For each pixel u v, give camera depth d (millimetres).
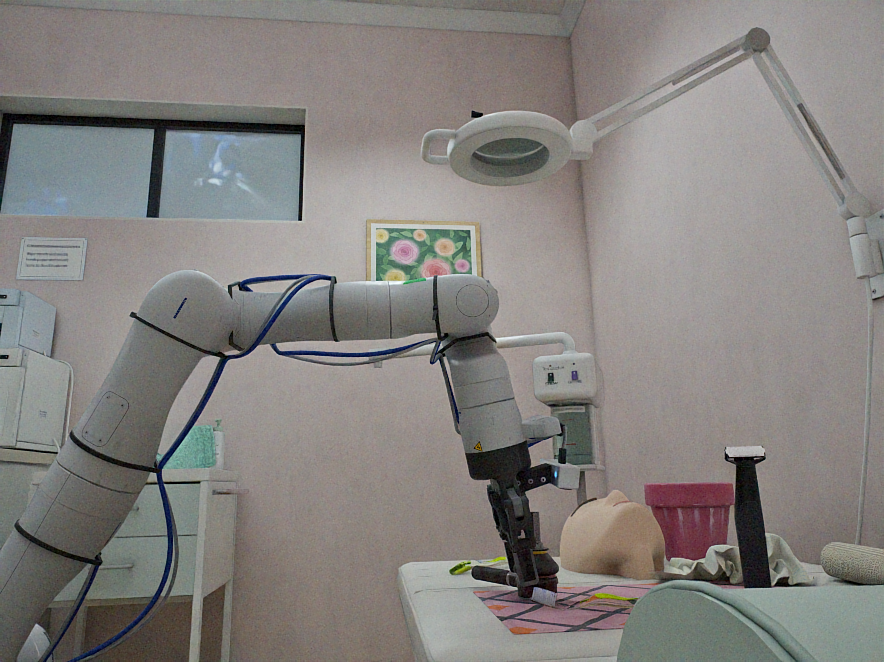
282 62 2549
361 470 2210
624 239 2138
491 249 2460
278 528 2135
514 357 2368
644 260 1980
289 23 2595
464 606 710
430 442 2259
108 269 2276
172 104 2464
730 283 1504
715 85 1573
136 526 1691
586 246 2508
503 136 954
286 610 2078
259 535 2123
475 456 730
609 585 822
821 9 1202
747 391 1435
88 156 2514
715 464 1568
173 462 1940
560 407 1527
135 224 2325
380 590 2125
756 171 1404
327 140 2491
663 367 1849
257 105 2492
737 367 1475
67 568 635
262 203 2549
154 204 2478
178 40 2520
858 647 208
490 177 1082
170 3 2526
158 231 2329
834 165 1073
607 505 962
